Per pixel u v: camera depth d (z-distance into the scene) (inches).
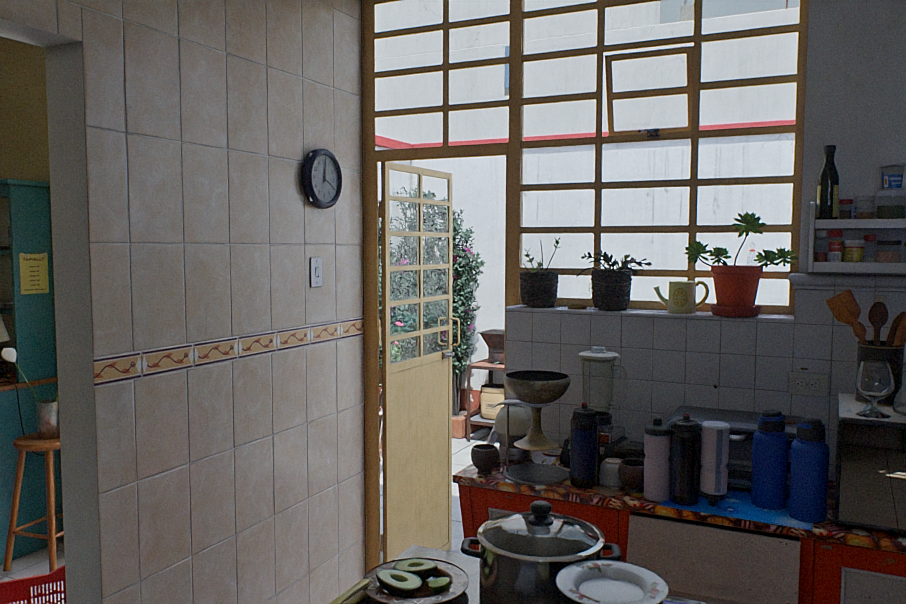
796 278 91.87
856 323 82.96
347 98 120.33
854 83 88.77
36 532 150.55
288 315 108.84
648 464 83.96
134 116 83.30
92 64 78.30
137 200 84.09
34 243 147.96
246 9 98.72
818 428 77.14
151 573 87.81
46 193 149.87
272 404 106.38
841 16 88.88
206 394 94.71
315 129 113.05
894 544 72.86
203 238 93.28
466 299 247.31
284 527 109.80
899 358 80.34
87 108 77.95
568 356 106.17
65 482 83.10
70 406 81.86
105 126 79.99
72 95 78.36
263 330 104.06
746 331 95.62
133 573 85.43
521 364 109.37
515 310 109.15
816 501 77.13
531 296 107.53
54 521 137.52
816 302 91.89
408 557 66.82
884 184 85.63
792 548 77.00
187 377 91.76
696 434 81.75
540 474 92.74
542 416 108.50
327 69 115.24
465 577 61.03
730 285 95.41
